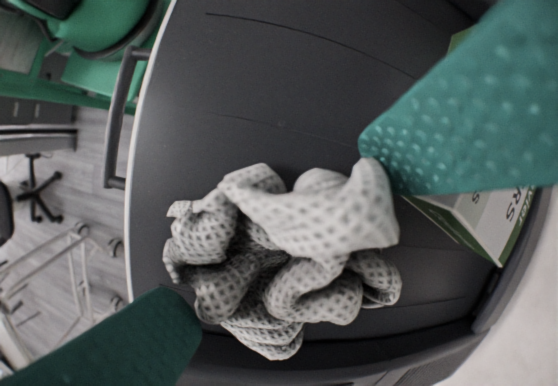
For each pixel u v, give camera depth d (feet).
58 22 0.446
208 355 0.283
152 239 0.297
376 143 0.177
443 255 0.353
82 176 3.409
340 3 0.243
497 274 0.349
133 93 0.963
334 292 0.211
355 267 0.224
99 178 3.456
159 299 0.188
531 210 0.275
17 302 3.968
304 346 0.344
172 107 0.262
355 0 0.242
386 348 0.341
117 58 0.874
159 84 0.253
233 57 0.254
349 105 0.278
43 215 3.470
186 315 0.207
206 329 0.341
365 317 0.365
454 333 0.361
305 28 0.249
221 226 0.210
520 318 0.359
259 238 0.239
